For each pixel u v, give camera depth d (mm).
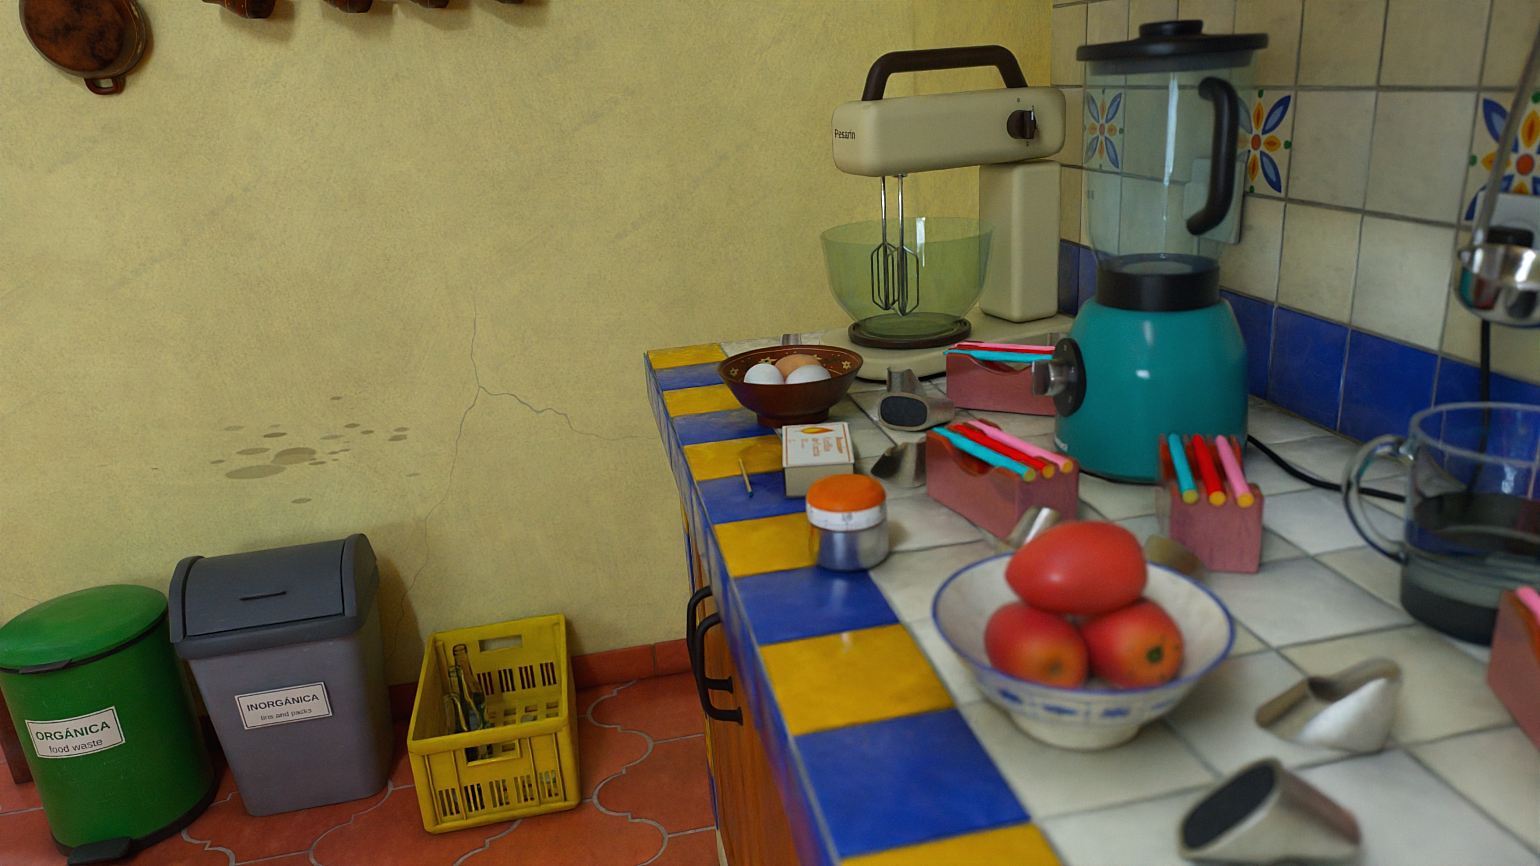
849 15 1991
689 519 1064
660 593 2290
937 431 908
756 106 2010
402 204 1939
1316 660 646
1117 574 564
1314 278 1006
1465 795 528
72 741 1810
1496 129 791
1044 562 573
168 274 1898
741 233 2080
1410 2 854
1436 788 532
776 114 2022
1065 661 569
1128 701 523
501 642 2251
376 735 1988
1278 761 487
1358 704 554
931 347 1266
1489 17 788
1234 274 1126
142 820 1897
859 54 2017
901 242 1267
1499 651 596
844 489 794
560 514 2188
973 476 854
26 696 1781
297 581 1872
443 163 1931
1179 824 516
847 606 750
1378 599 711
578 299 2057
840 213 2107
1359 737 558
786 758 607
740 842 1367
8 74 1754
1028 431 1070
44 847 1933
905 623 730
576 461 2159
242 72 1821
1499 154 721
